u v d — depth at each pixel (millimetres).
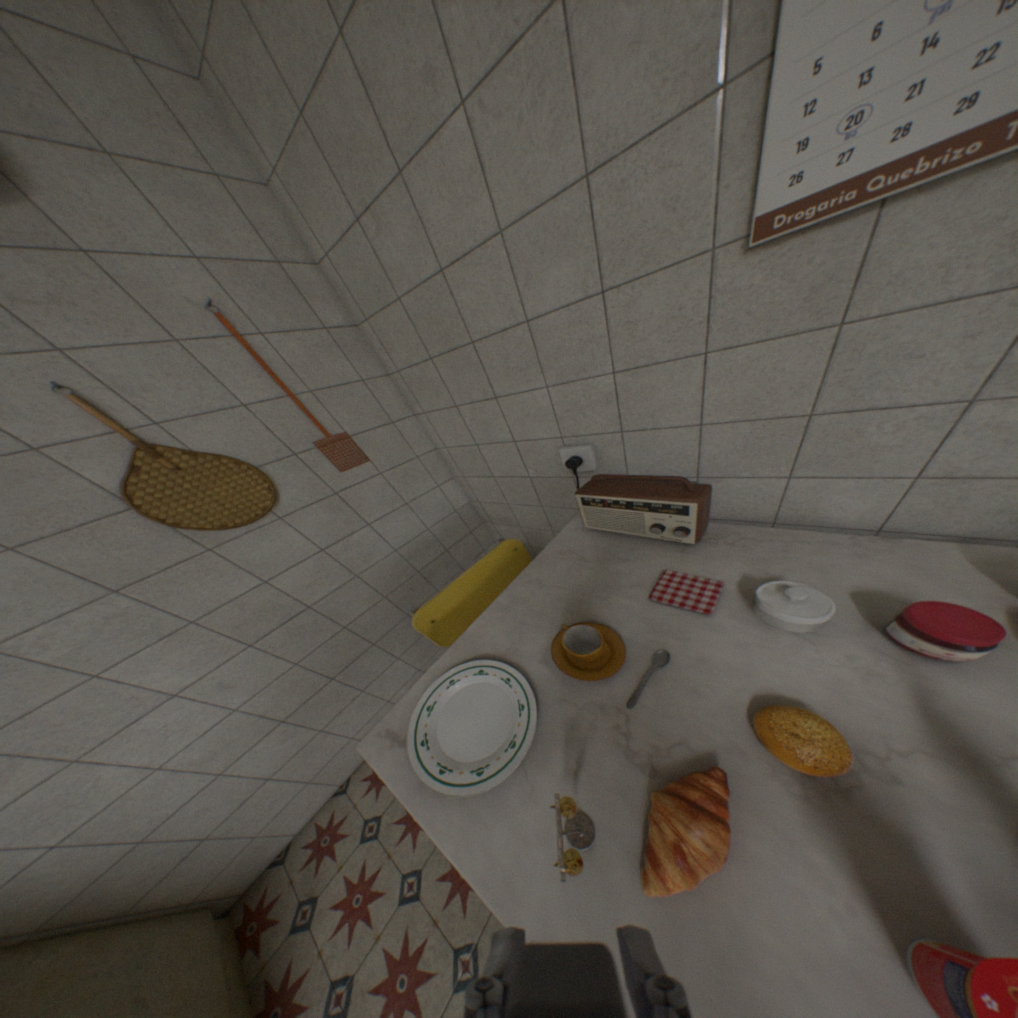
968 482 433
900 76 249
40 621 480
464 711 424
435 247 534
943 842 237
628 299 459
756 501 612
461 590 663
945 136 258
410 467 954
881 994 194
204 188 534
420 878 730
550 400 662
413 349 736
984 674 322
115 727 562
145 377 519
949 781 264
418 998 586
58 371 455
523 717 389
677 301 434
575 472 725
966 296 319
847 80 260
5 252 410
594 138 357
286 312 651
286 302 648
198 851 695
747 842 262
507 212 448
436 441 988
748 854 256
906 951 204
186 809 665
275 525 702
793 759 286
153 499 544
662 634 458
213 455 595
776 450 522
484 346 637
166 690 607
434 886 713
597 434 671
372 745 418
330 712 887
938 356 359
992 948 198
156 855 639
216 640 655
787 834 260
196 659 635
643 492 600
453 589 646
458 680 463
